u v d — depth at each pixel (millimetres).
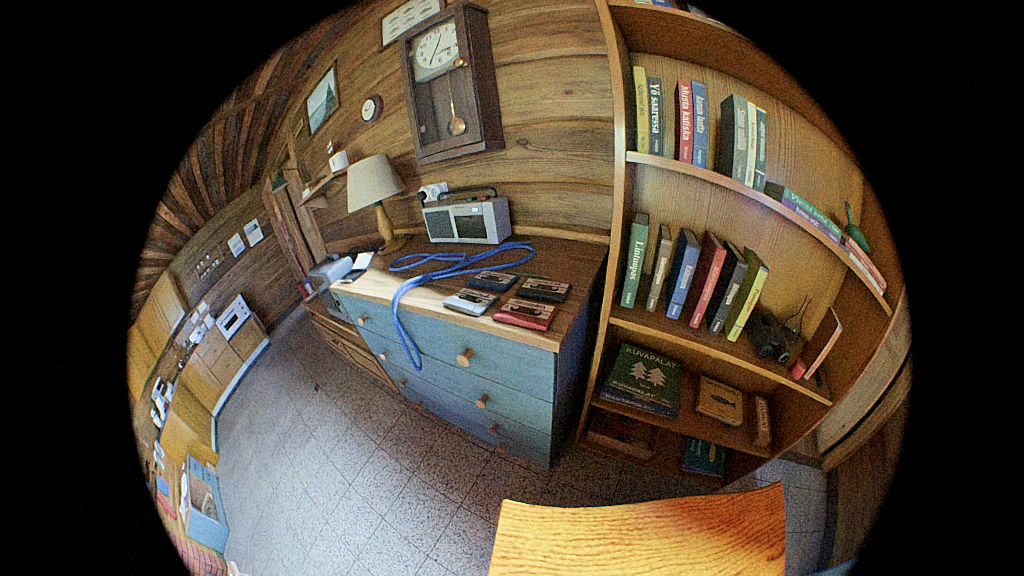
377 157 531
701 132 183
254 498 778
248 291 1799
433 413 1183
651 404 675
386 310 621
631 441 963
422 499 957
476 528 863
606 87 288
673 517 333
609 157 449
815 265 252
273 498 831
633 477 944
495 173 618
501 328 423
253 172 815
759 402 592
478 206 614
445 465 1076
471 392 723
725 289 372
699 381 722
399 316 606
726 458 810
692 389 741
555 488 965
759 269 289
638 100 194
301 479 971
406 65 252
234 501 679
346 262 810
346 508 891
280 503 822
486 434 978
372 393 1417
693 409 687
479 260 628
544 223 692
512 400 629
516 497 953
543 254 616
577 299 459
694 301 457
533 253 605
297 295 2679
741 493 315
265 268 1972
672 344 753
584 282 502
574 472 1005
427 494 975
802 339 393
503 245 644
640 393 682
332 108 446
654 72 187
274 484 905
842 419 434
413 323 593
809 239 228
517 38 207
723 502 319
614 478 957
